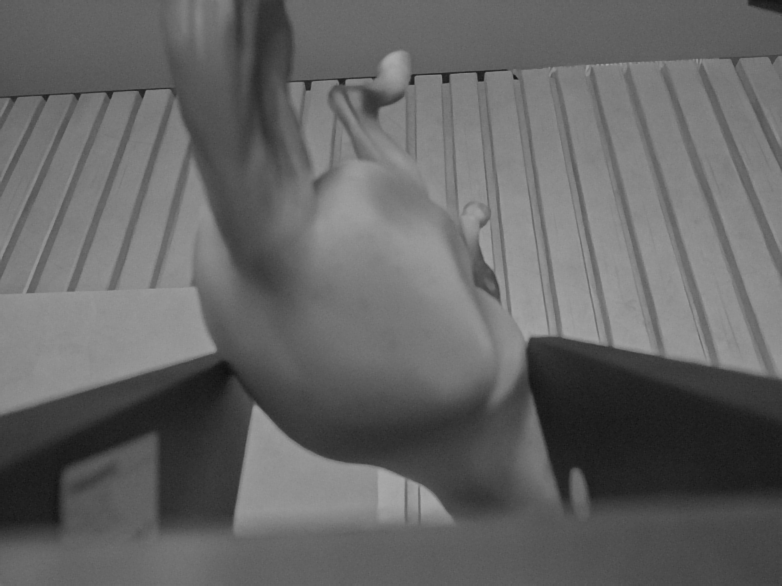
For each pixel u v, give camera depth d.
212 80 0.081
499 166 0.527
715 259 0.459
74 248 0.513
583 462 0.096
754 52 0.574
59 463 0.051
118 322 0.469
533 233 0.485
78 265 0.509
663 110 0.548
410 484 0.397
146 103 0.609
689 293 0.458
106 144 0.581
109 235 0.518
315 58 0.585
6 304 0.487
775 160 0.507
